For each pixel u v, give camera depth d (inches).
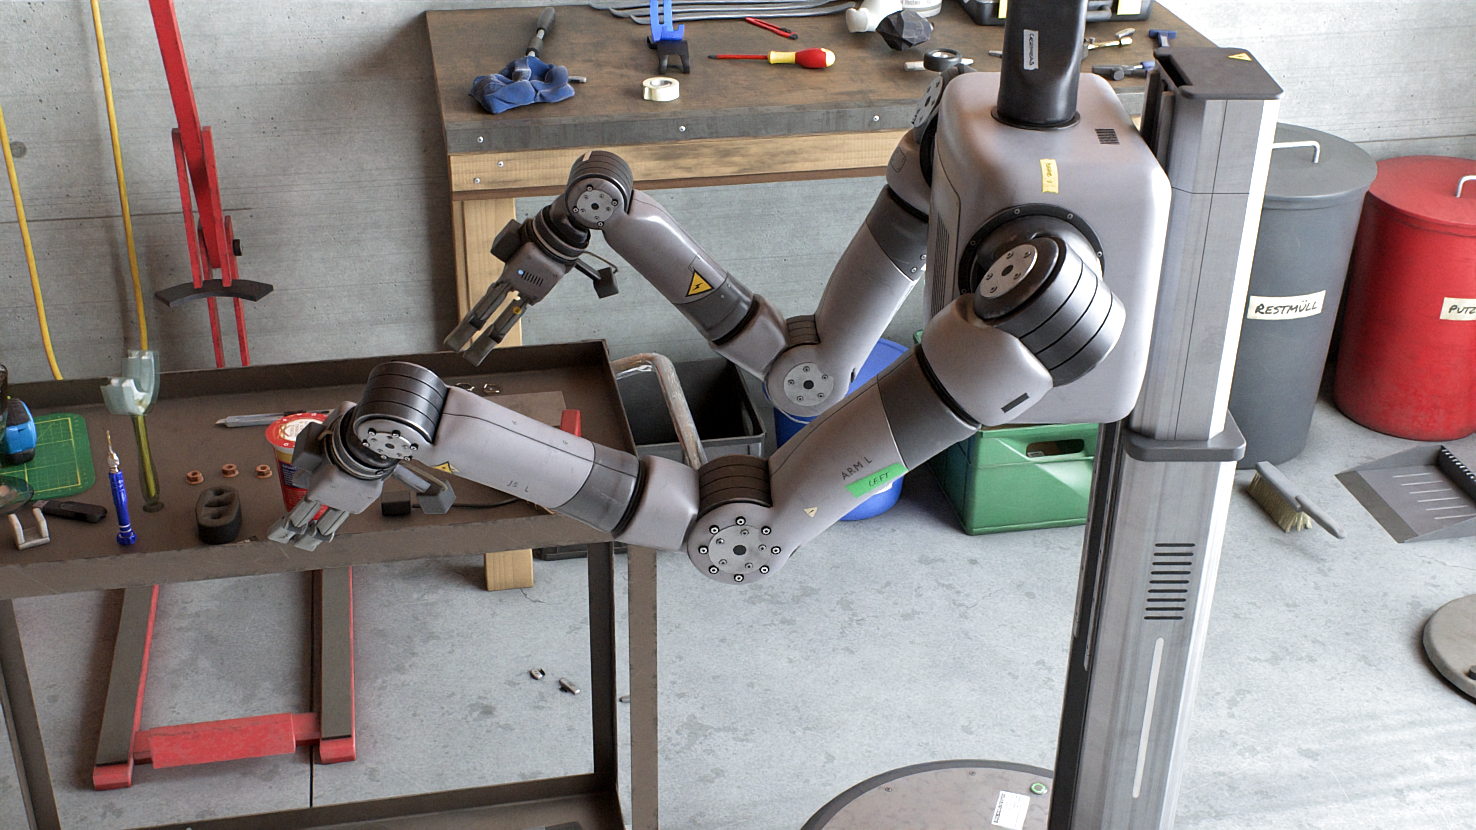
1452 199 133.90
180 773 105.43
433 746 107.83
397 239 131.58
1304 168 128.01
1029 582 123.89
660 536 61.52
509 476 60.10
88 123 123.18
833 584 123.28
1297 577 125.01
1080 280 57.10
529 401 81.11
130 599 118.02
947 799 89.32
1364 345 141.17
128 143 124.37
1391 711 112.35
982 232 60.74
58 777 105.00
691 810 103.31
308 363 81.25
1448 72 142.12
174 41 106.48
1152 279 62.13
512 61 109.38
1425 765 107.95
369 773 105.65
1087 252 59.67
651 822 78.96
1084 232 60.84
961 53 117.65
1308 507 127.91
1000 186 60.43
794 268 139.11
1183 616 72.01
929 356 58.67
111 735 106.12
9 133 122.48
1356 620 120.71
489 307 76.68
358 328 134.38
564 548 124.77
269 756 106.84
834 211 137.42
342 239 130.75
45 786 89.65
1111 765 75.67
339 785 104.70
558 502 60.86
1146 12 123.96
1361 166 129.78
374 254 131.79
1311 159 129.48
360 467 61.16
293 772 105.63
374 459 60.36
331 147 127.29
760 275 138.83
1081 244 59.60
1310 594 123.25
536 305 136.33
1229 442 68.51
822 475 60.42
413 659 115.21
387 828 82.66
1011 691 113.36
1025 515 128.76
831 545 127.48
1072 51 62.79
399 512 72.50
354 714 109.73
